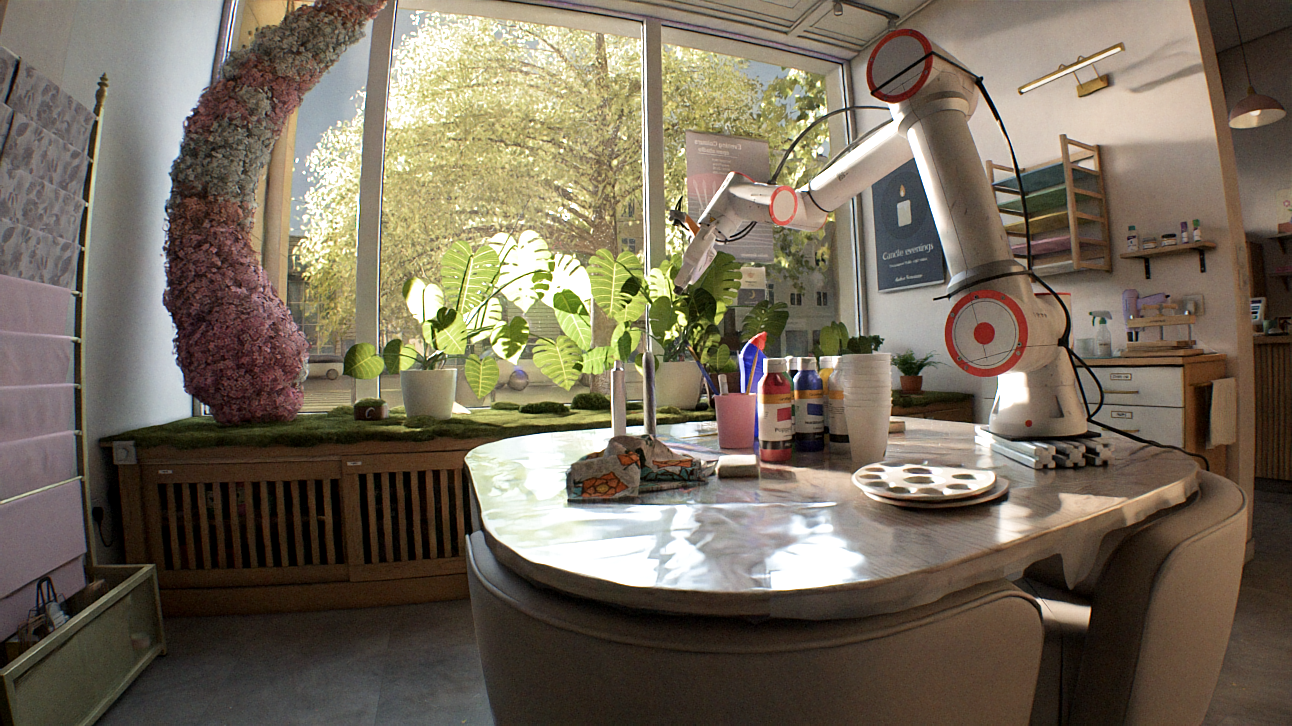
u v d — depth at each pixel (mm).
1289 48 3656
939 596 441
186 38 2211
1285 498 2514
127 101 1787
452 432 2112
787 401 916
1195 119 1961
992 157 2964
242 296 2073
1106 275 2383
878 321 3880
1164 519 564
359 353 2337
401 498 2041
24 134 1108
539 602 462
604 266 2891
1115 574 520
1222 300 1907
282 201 3653
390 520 2021
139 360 1976
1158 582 480
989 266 740
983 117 3002
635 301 3020
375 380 2812
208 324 1982
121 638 1231
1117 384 1962
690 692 390
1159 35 2057
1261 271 3991
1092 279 2450
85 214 1419
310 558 2009
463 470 2555
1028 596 462
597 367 2862
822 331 3013
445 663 1599
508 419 2454
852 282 4135
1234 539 539
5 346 1074
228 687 1331
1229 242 1873
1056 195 2409
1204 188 1953
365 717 1285
